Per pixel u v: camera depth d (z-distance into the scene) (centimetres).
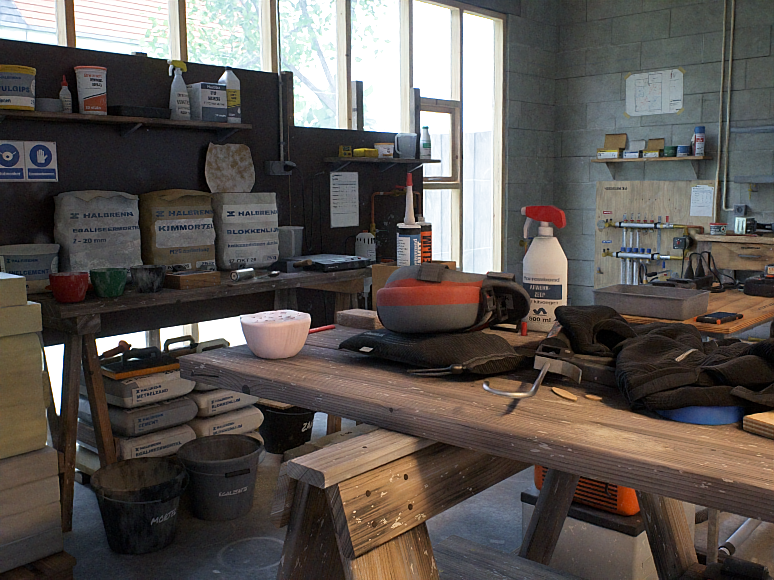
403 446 107.8
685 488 86.0
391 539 106.9
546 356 121.8
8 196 307.2
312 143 421.7
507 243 581.1
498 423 102.3
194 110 355.6
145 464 282.1
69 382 274.2
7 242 308.3
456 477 116.0
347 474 99.7
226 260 362.0
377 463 103.9
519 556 181.4
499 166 572.7
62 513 275.9
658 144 559.4
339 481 98.8
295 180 414.9
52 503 234.5
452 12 525.8
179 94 345.6
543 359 121.4
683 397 101.6
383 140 462.5
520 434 98.9
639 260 578.6
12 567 226.8
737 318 233.3
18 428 224.6
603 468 92.0
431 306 125.2
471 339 131.2
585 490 207.2
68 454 275.8
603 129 589.6
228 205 359.7
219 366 136.6
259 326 137.0
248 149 386.0
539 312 163.9
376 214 463.0
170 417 305.1
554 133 617.6
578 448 93.8
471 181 903.8
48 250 296.1
